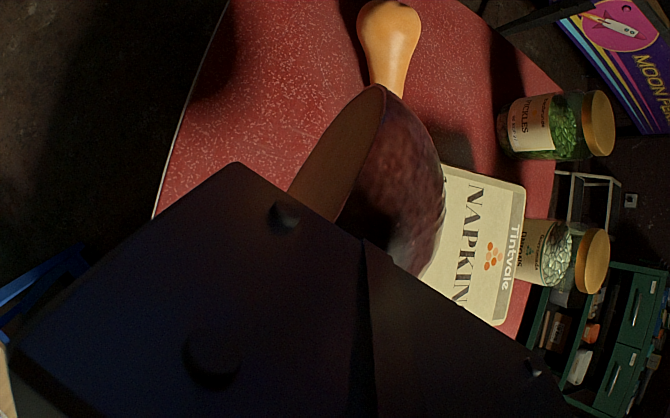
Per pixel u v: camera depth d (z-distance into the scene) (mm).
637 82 1229
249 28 299
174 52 1056
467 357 65
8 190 836
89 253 986
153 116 1051
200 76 286
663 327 1314
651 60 1036
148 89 1033
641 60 1075
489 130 438
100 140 979
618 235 1808
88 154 964
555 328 1805
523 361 81
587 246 321
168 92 1065
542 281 377
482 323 85
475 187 317
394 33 298
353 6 342
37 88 853
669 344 1301
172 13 1033
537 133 376
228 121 300
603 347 1691
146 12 992
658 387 1269
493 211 331
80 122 940
